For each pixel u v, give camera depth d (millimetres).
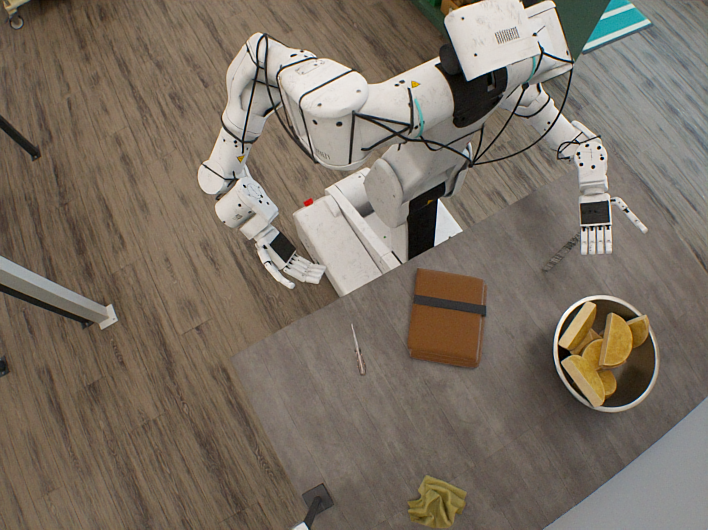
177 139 2222
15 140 2046
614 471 1051
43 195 2127
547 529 995
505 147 2193
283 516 1650
